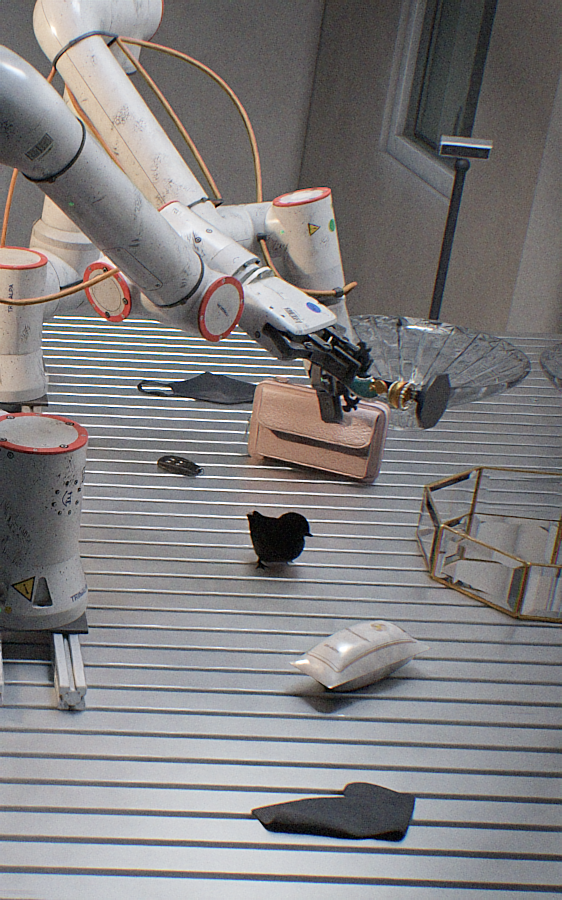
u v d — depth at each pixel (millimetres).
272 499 2215
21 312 2369
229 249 1910
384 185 4266
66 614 1762
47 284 2399
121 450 2355
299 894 1411
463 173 2851
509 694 1759
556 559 2080
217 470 2300
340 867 1451
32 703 1676
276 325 1847
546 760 1640
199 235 1925
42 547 1729
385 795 1555
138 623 1854
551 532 2158
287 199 2174
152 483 2241
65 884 1401
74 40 2175
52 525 1722
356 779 1584
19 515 1714
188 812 1515
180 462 2293
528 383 2746
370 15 4466
